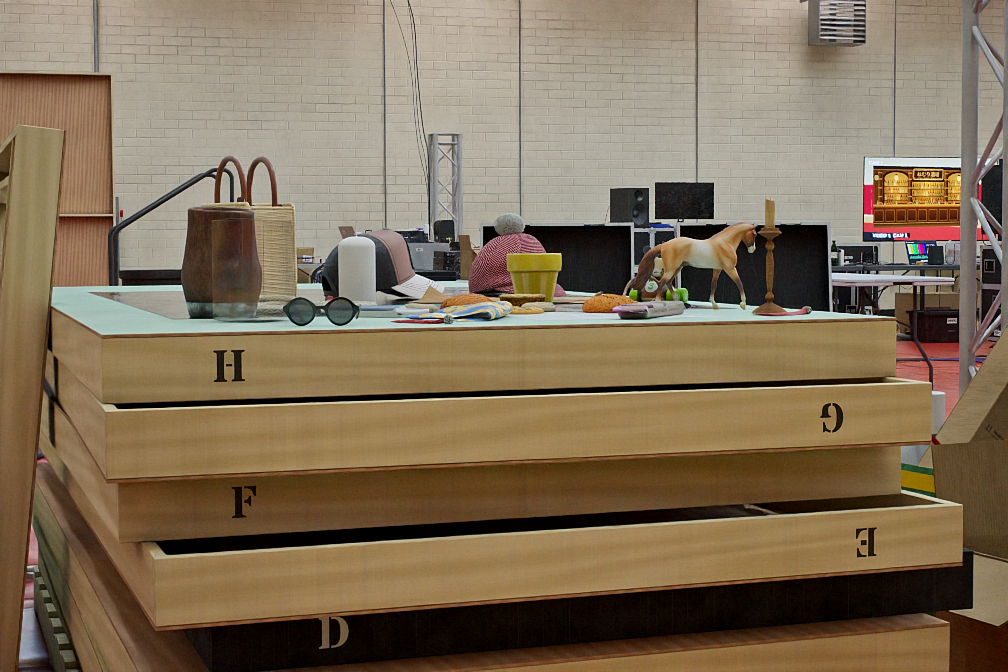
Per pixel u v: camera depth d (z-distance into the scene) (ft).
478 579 7.521
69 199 47.215
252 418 7.261
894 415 8.225
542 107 64.270
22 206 10.561
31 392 10.635
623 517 9.777
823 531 8.102
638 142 65.303
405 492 7.815
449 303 9.315
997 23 68.900
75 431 9.291
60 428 10.266
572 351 8.052
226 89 61.265
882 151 67.906
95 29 59.746
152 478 7.143
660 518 9.737
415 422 7.485
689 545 7.865
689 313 9.128
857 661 8.316
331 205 62.439
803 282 26.729
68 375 9.591
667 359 8.212
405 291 11.175
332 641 7.680
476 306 8.625
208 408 7.202
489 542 7.530
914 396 8.254
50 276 10.638
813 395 8.084
